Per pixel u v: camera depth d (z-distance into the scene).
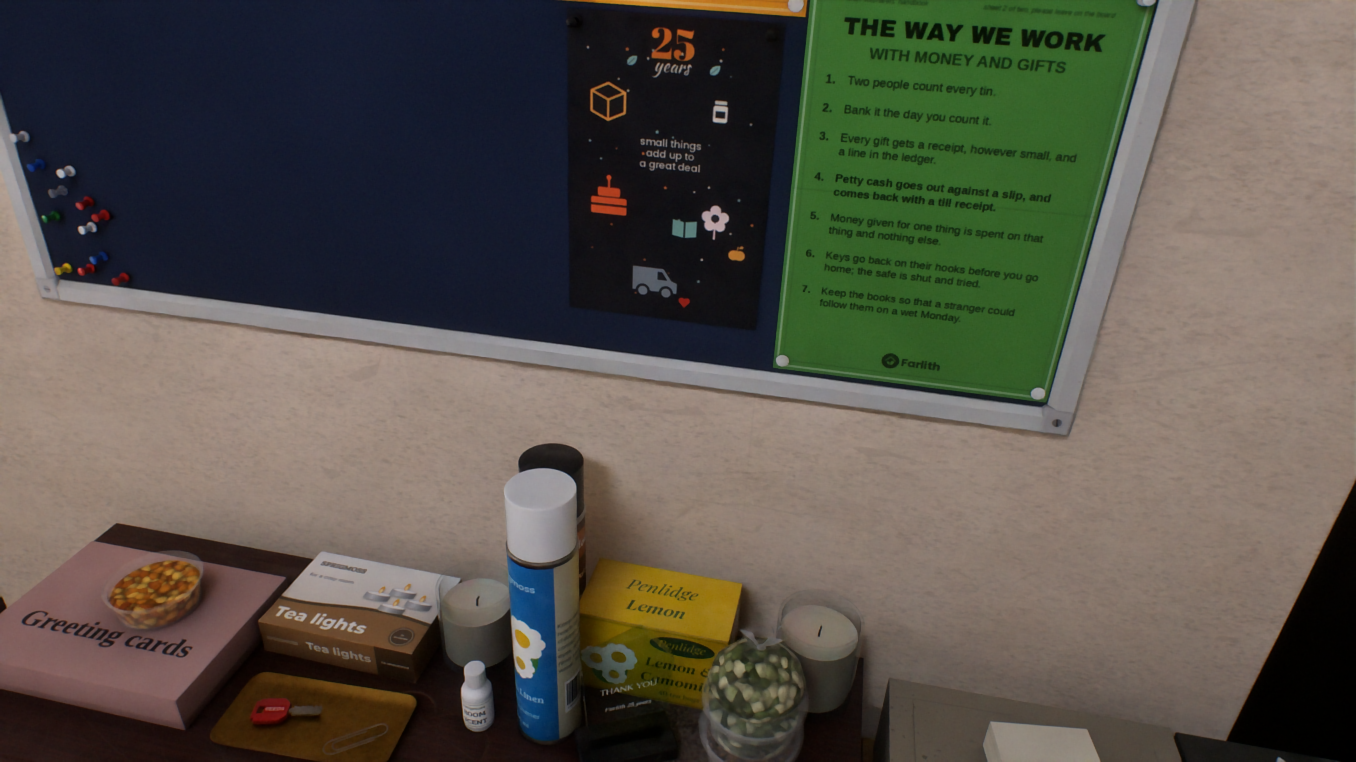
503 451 0.810
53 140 0.742
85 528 0.980
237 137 0.705
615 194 0.663
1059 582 0.755
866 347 0.680
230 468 0.891
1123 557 0.731
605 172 0.657
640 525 0.818
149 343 0.836
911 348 0.673
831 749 0.720
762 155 0.628
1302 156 0.568
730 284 0.678
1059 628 0.777
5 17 0.697
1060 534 0.733
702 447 0.764
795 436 0.741
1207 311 0.625
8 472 0.963
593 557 0.848
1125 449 0.687
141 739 0.698
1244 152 0.574
